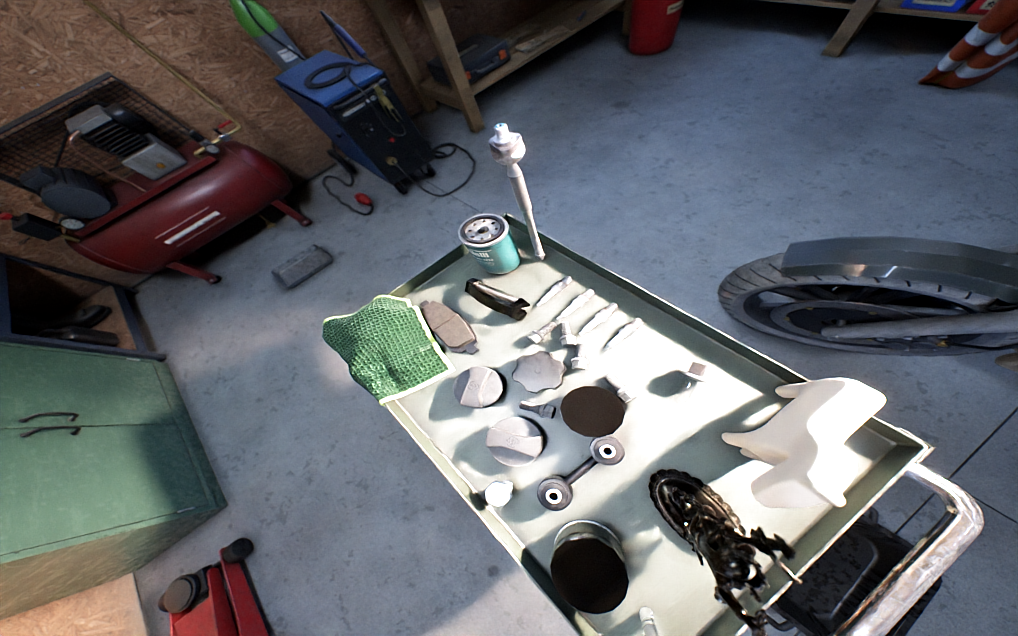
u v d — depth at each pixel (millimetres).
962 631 785
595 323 494
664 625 338
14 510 875
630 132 1811
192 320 1816
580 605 316
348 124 1416
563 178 1750
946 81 1509
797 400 335
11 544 822
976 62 1391
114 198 1480
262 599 1114
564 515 399
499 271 565
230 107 1701
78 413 1191
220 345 1688
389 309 529
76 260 1787
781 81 1759
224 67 1581
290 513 1227
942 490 328
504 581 1005
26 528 862
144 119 1481
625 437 425
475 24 2108
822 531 335
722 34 2053
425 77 2165
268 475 1313
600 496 401
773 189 1458
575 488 410
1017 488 877
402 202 1923
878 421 356
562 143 1881
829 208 1362
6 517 855
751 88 1780
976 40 1348
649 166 1667
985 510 870
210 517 1274
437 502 1144
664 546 367
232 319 1758
